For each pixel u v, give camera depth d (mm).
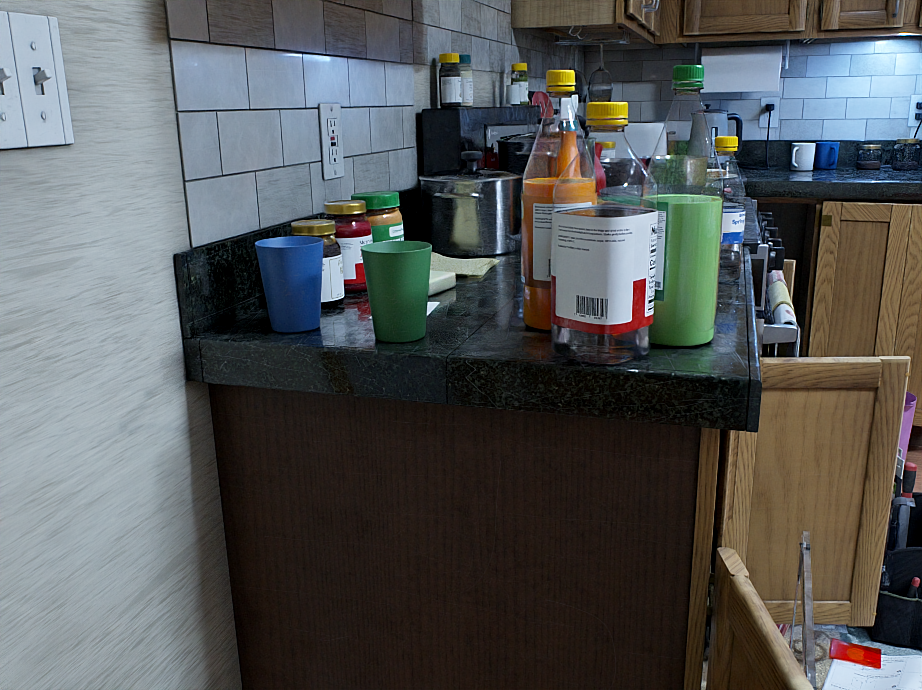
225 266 1043
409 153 1630
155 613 971
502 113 1932
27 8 739
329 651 1102
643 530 920
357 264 1190
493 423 939
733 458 901
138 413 920
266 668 1144
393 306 928
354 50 1367
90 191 828
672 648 949
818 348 2812
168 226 949
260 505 1070
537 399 871
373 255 913
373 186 1476
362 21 1388
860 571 1671
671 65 3317
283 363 953
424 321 956
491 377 880
